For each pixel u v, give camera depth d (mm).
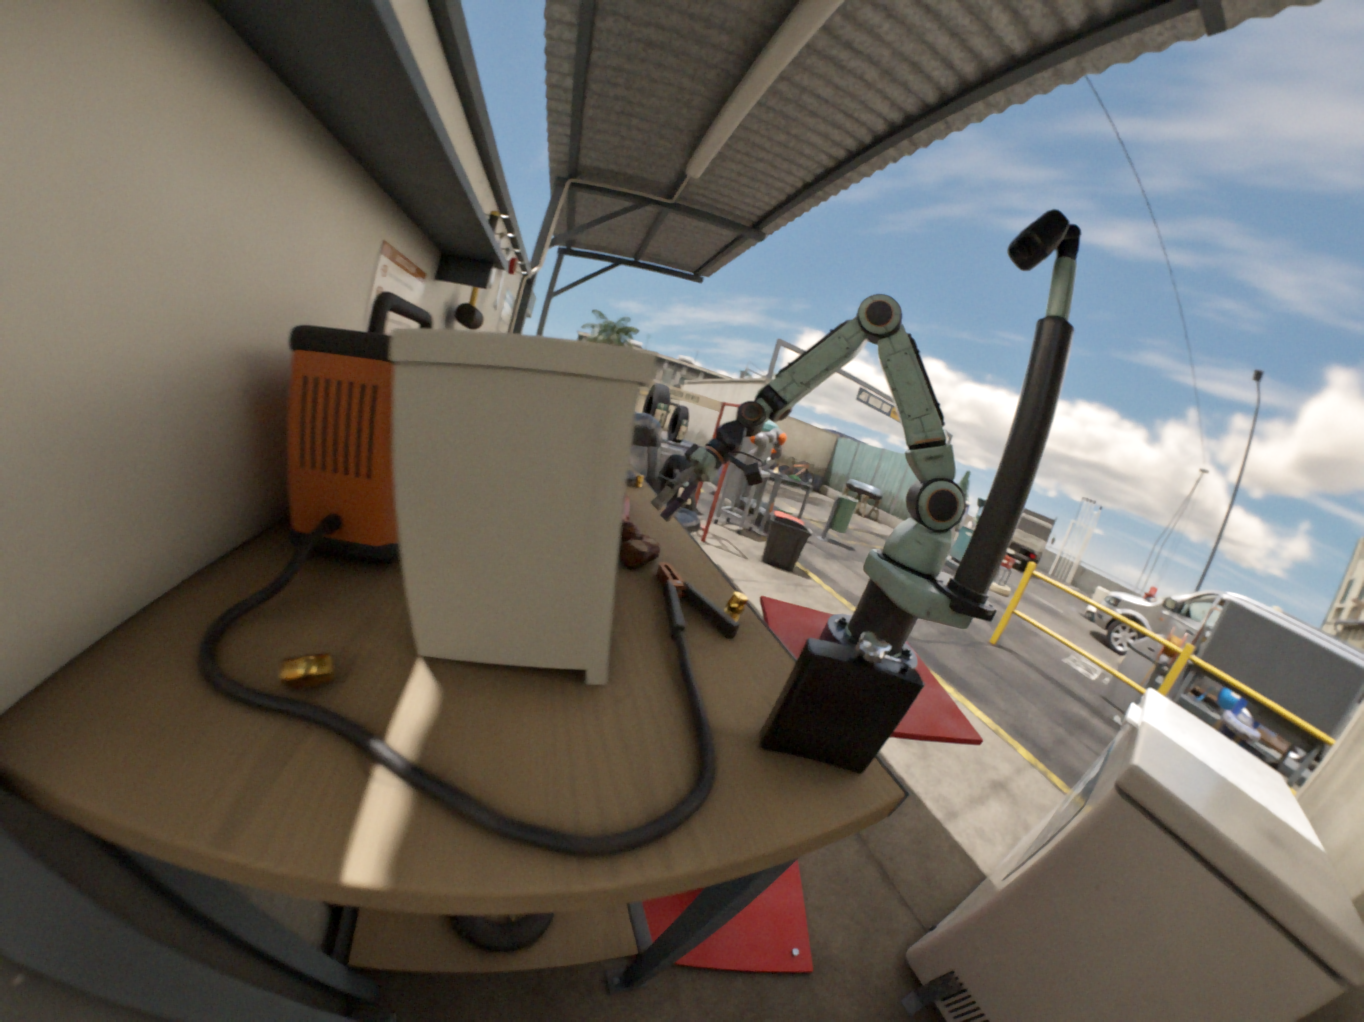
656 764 219
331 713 150
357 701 176
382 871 99
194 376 148
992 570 374
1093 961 211
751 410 551
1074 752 1461
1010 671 2471
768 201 1440
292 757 121
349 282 327
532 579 237
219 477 199
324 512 269
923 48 431
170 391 129
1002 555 369
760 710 298
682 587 461
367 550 296
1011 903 399
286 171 155
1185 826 202
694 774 219
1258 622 912
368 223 312
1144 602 3594
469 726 199
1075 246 261
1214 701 2632
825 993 478
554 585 242
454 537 215
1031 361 327
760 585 2980
